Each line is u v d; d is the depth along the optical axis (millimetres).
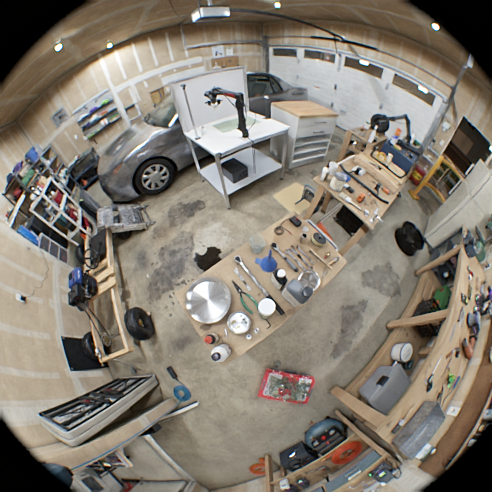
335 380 1160
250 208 2078
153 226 2077
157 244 1944
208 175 2100
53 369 531
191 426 1005
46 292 942
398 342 1036
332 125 1810
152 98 2651
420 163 2003
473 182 610
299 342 1378
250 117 1690
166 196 2313
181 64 2197
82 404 483
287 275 811
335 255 837
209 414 1085
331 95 2649
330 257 835
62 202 1330
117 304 1356
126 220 1867
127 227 1801
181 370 1303
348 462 397
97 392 772
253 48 2491
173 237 1970
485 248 599
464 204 815
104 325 1495
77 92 1150
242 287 800
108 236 1731
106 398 685
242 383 1238
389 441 252
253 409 1105
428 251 1618
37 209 1353
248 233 1920
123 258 1894
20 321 423
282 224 941
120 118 2478
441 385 311
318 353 1310
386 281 1534
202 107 1473
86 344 1075
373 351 1224
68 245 1752
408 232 1786
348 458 422
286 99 2176
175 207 2189
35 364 365
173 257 1849
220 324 728
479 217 631
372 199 1129
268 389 1110
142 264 1835
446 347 427
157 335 1464
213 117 1666
